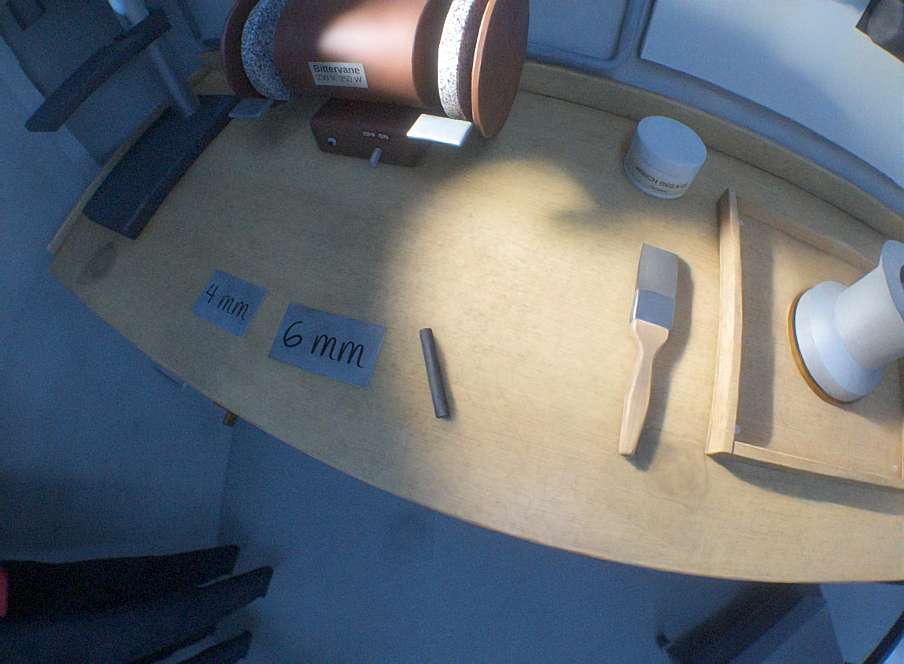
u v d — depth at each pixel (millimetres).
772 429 293
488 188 419
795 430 291
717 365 325
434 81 353
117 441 621
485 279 368
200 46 558
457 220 399
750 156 446
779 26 274
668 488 282
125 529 586
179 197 430
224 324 341
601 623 887
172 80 408
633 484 285
